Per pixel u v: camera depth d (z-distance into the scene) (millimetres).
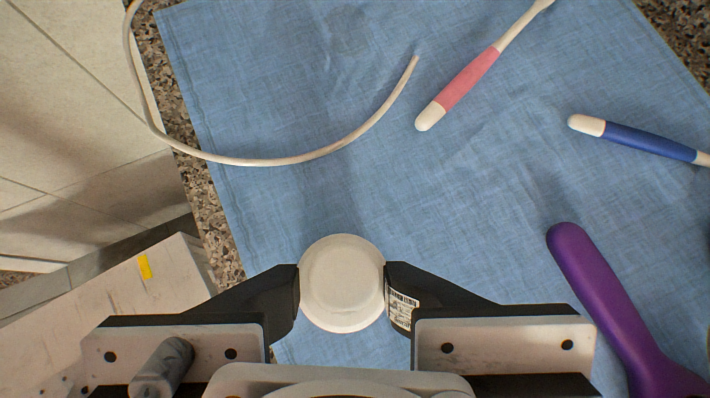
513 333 88
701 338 249
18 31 420
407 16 322
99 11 438
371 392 62
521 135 290
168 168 837
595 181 280
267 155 283
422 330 88
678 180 281
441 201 274
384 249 263
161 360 79
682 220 272
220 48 310
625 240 267
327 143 286
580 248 246
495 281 258
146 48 311
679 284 259
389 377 73
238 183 276
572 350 89
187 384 89
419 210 272
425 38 316
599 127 281
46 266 1023
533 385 86
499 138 289
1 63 446
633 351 229
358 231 267
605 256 264
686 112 298
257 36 314
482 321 90
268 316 136
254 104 295
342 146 282
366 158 283
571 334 88
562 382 87
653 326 251
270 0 325
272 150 284
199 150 278
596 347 246
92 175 737
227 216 269
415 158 284
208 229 267
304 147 285
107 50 491
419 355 89
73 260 1089
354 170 280
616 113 297
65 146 627
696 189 279
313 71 305
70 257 1060
